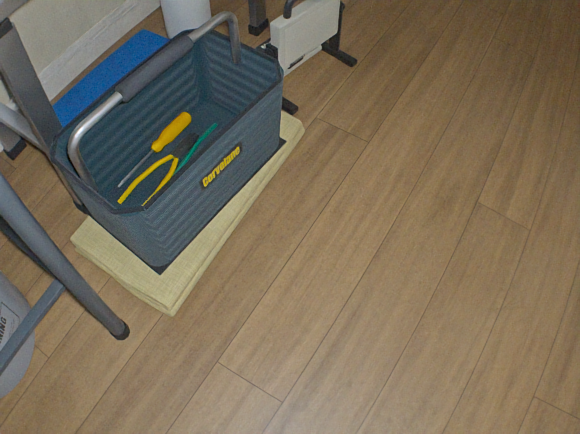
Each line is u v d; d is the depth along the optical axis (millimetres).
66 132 730
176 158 914
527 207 948
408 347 806
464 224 928
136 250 790
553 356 787
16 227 468
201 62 914
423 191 965
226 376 781
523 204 952
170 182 673
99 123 785
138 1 1203
